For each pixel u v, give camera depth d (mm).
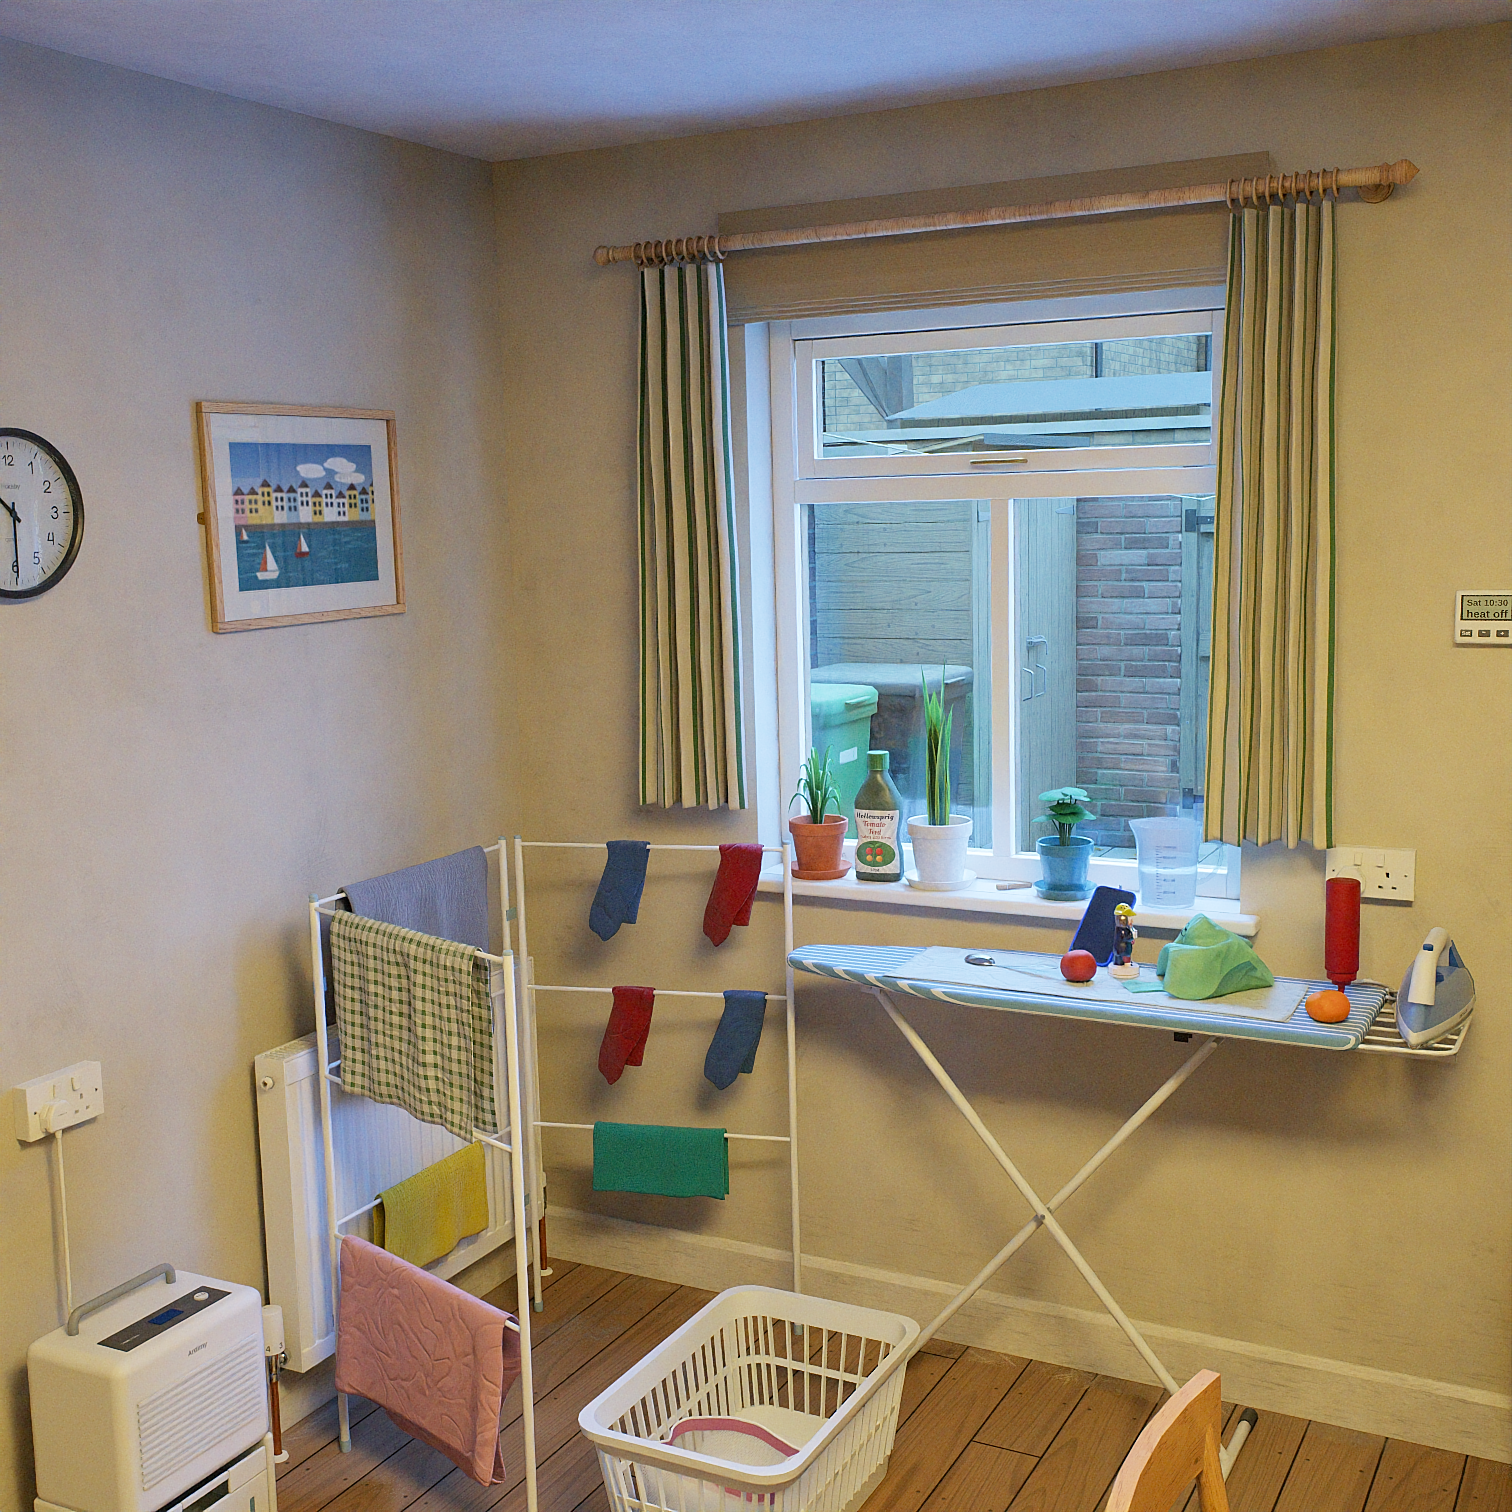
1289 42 2991
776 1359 3353
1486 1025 3137
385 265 3546
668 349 3541
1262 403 3086
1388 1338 3294
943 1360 3624
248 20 2684
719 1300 3331
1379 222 3035
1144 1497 1595
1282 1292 3375
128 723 3019
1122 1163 3487
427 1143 3626
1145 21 2823
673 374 3554
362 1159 3449
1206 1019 2969
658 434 3595
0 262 2761
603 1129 3779
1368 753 3163
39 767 2863
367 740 3559
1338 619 3155
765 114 3424
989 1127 3609
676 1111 3959
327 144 3386
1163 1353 3487
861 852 3651
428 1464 3291
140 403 3013
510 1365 2958
